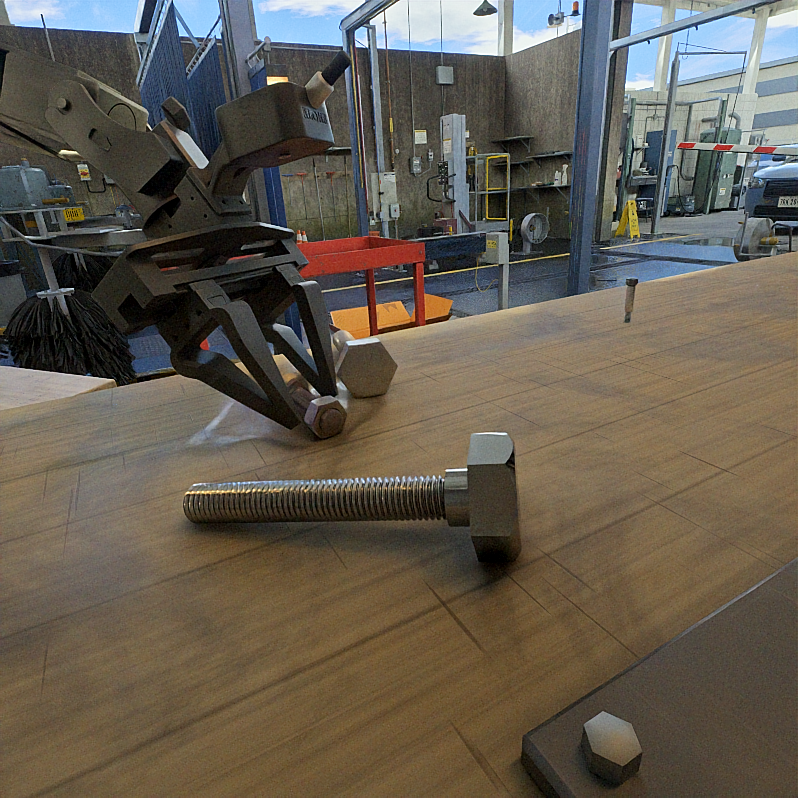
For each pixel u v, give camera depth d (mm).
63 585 200
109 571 206
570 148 8462
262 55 7452
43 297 2427
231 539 221
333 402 299
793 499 223
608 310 546
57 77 282
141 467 285
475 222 8131
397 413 332
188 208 289
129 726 145
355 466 272
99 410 368
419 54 8514
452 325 528
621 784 114
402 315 2949
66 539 228
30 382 622
